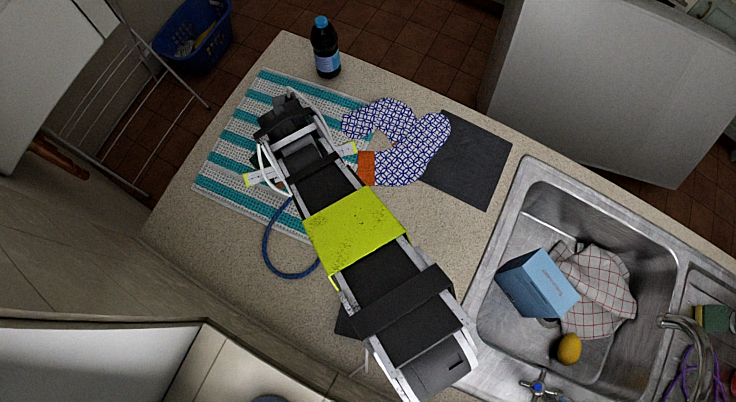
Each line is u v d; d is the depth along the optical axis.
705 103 1.175
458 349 0.246
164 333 0.361
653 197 1.671
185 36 1.957
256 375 0.427
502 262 0.844
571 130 1.464
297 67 0.816
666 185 1.530
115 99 1.706
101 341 0.257
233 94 0.793
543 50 1.245
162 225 0.695
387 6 2.047
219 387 0.421
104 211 0.772
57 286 0.245
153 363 0.359
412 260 0.257
